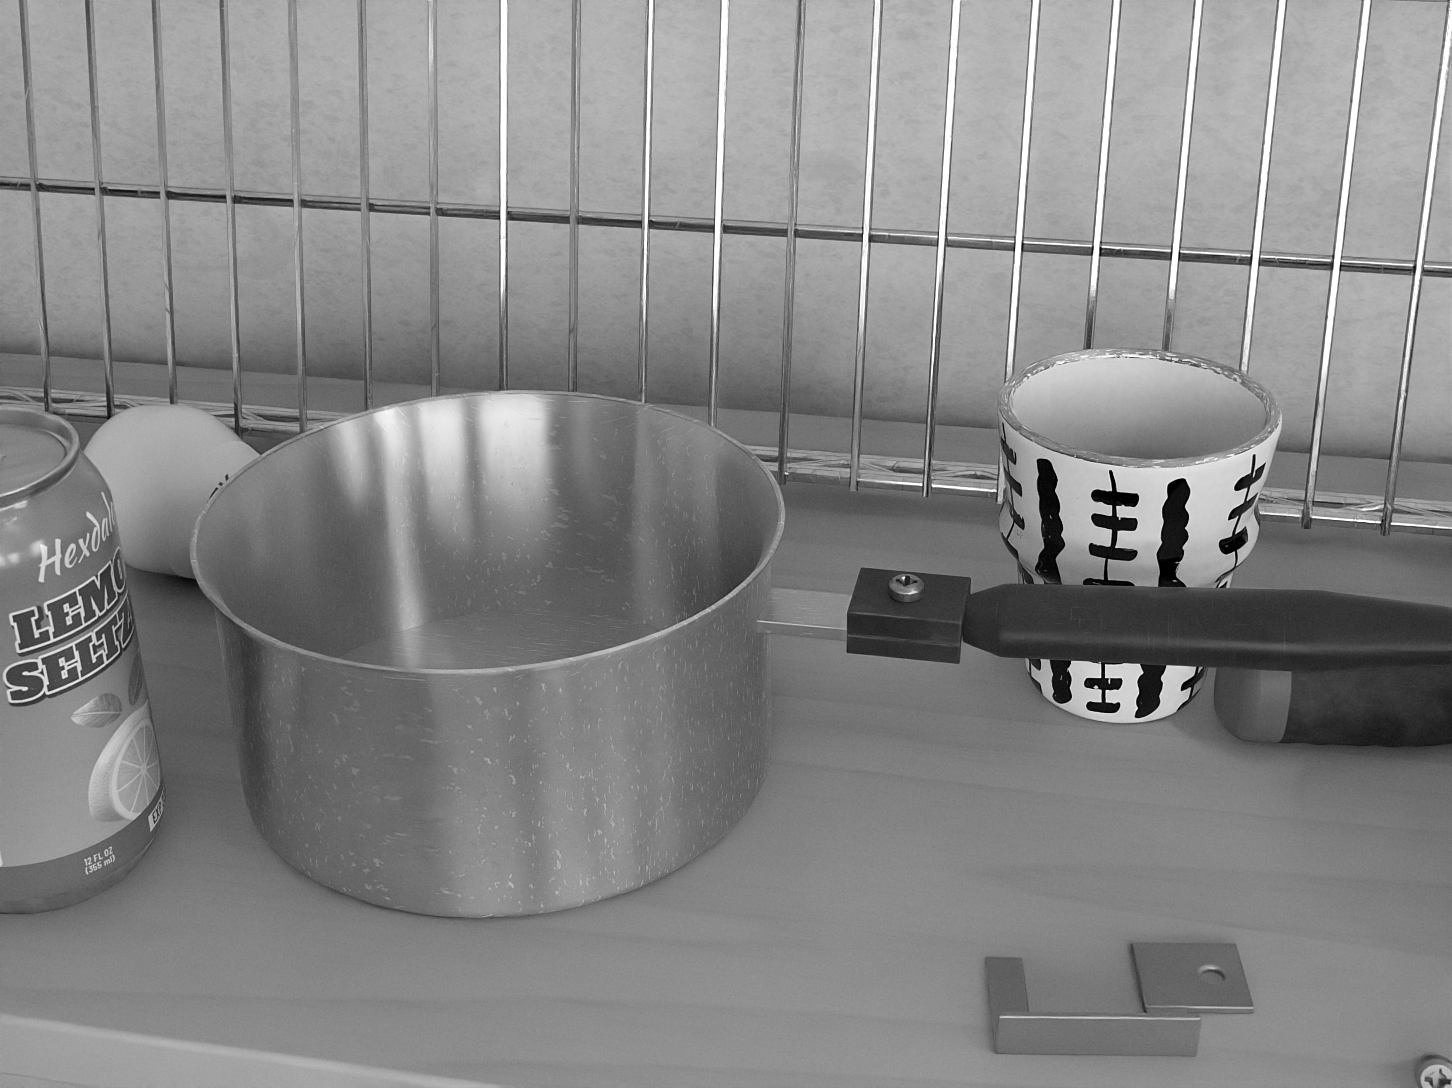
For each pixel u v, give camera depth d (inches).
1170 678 23.24
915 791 22.61
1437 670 22.64
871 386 31.91
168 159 32.54
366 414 24.04
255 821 21.94
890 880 21.25
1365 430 30.57
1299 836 21.81
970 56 29.10
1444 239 28.96
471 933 20.60
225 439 26.31
